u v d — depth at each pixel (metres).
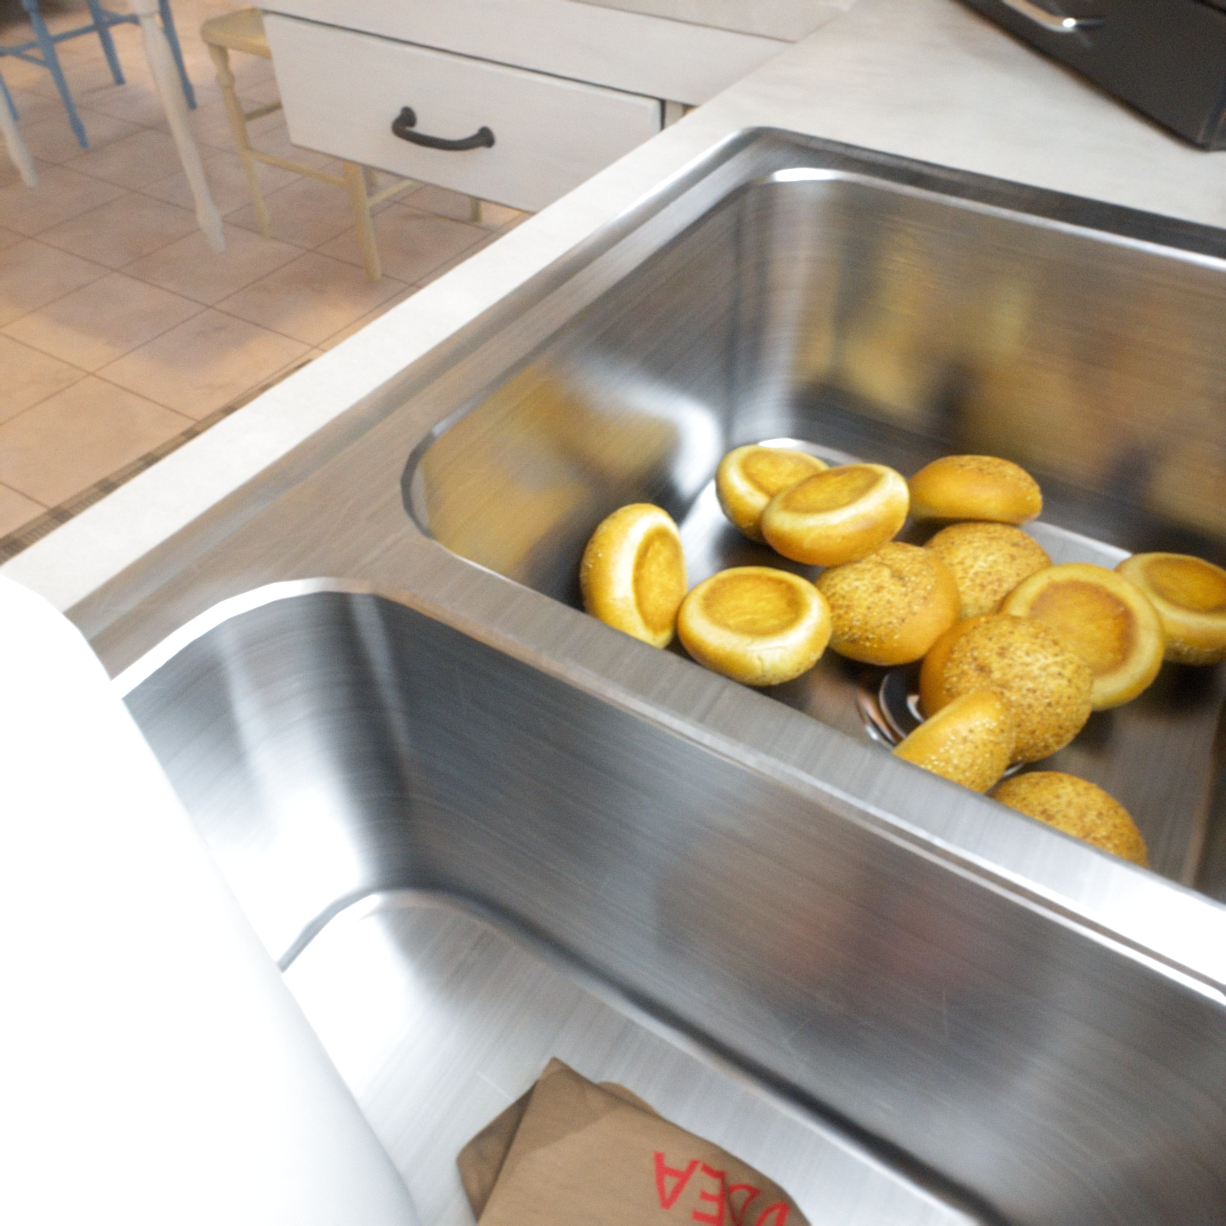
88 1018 0.118
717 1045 0.369
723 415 0.592
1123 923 0.232
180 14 3.526
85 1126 0.121
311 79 1.053
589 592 0.473
